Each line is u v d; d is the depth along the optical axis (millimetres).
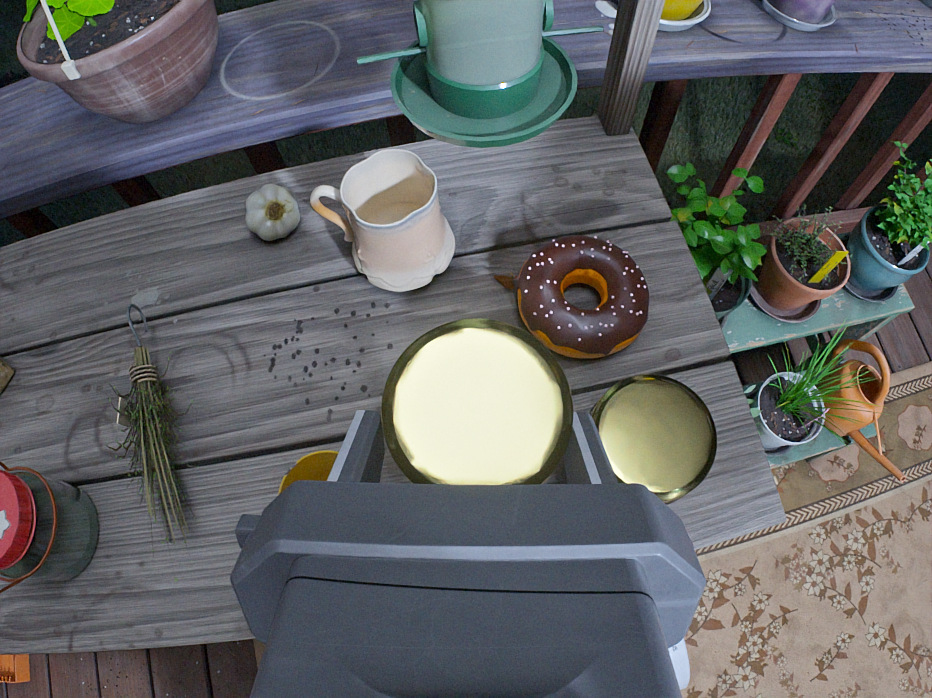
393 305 461
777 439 880
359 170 404
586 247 434
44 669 1001
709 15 621
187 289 470
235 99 564
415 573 119
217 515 394
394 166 419
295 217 475
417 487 141
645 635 104
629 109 502
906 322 1337
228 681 1019
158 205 508
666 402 279
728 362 441
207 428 420
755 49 596
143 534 386
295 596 111
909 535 1115
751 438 416
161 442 382
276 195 464
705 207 675
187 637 358
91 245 491
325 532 125
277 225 468
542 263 427
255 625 135
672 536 133
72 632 353
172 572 376
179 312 467
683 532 143
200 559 381
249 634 360
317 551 122
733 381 434
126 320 459
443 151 526
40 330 455
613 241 485
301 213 499
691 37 601
